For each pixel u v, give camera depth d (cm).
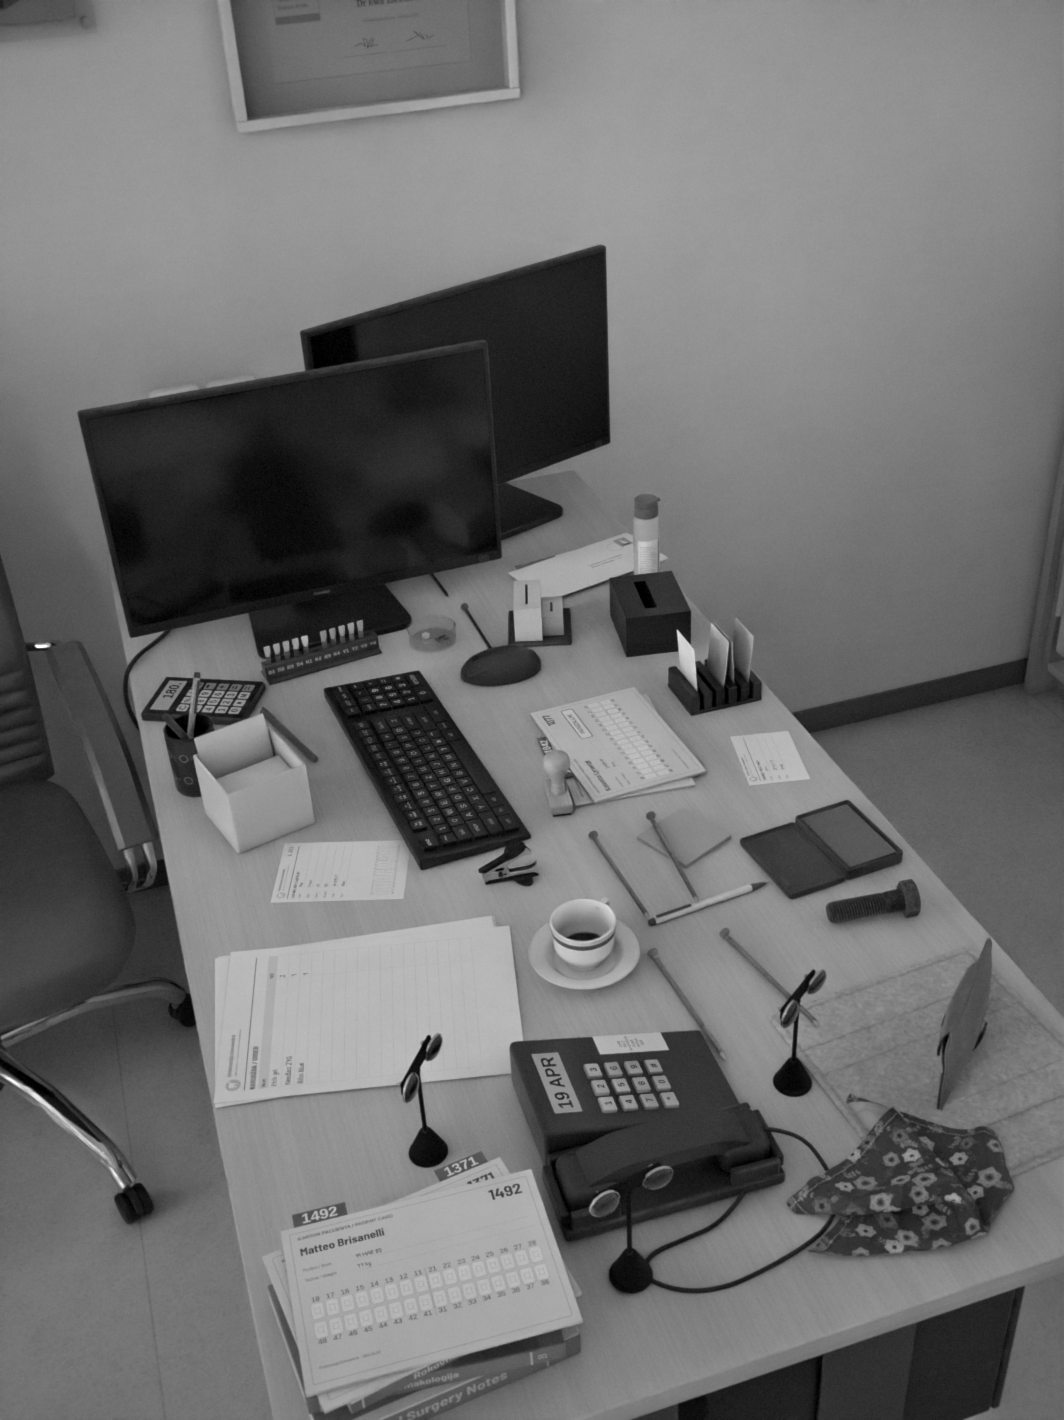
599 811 174.7
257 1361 199.2
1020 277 273.3
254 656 209.4
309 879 167.2
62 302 224.1
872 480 286.8
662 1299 120.0
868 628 305.8
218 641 213.5
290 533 208.0
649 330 256.0
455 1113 137.5
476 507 215.9
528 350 232.6
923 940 153.2
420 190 231.7
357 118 223.3
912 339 273.1
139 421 192.7
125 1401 195.4
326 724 193.7
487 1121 136.5
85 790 269.2
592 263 233.3
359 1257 117.2
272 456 201.3
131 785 197.6
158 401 192.3
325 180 226.6
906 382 277.6
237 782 173.5
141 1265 213.0
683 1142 125.6
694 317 257.4
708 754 183.1
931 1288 119.4
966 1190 123.1
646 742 184.7
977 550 303.9
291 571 211.1
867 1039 141.9
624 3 226.5
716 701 190.4
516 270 225.4
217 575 207.5
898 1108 134.7
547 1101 131.0
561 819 173.8
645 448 267.8
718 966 151.8
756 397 269.4
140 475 196.4
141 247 223.5
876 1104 133.8
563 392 240.7
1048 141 260.6
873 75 244.6
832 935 154.7
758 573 290.0
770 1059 140.8
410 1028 146.5
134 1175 217.2
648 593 207.3
